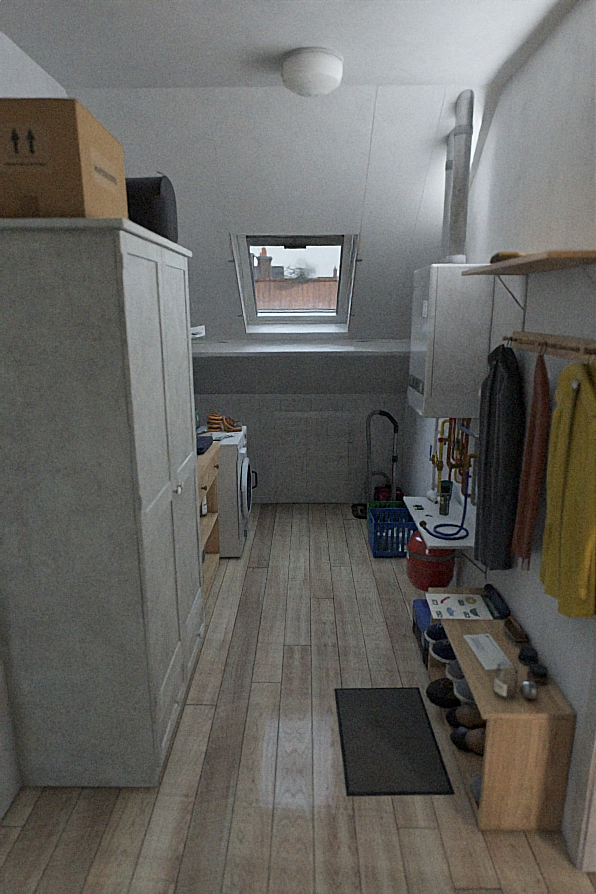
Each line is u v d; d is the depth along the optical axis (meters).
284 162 2.826
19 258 1.652
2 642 1.962
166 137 2.705
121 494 1.825
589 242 1.724
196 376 4.653
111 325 1.695
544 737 1.827
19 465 1.805
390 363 4.465
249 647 2.965
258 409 4.948
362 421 4.961
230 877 1.767
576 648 1.810
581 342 1.742
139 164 2.841
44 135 1.609
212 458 3.500
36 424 1.772
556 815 1.902
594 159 1.693
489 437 2.331
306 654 2.903
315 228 3.213
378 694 2.591
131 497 1.827
